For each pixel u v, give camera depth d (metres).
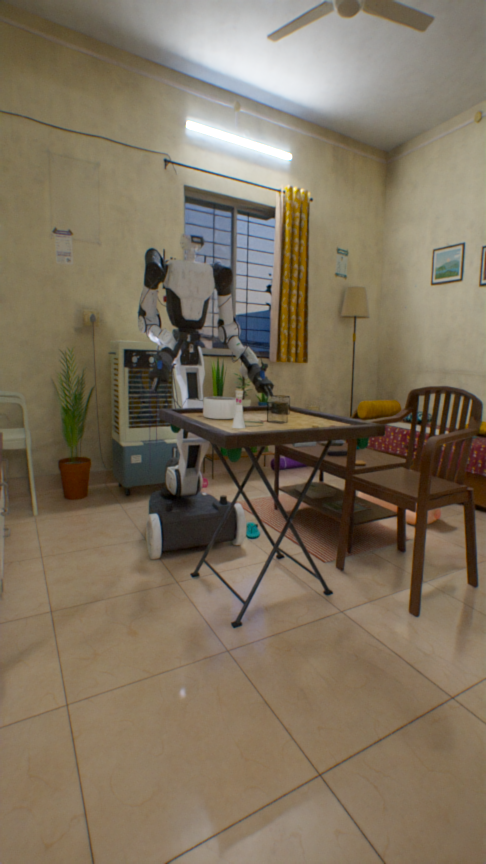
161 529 2.520
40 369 3.583
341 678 1.630
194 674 1.625
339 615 2.038
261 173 4.408
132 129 3.747
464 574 2.473
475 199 4.272
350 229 5.057
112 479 3.966
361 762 1.287
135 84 3.721
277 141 4.461
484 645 1.846
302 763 1.278
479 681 1.634
